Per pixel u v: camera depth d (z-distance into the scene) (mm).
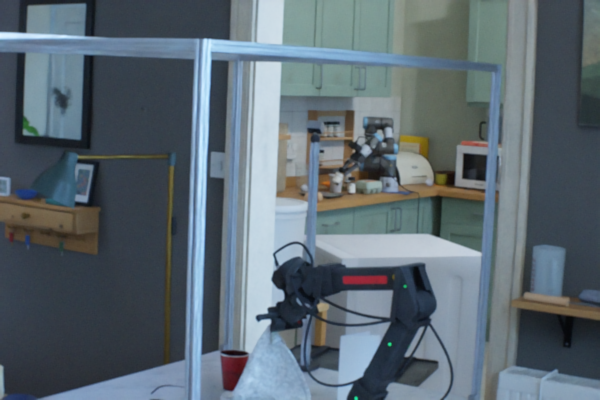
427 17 7533
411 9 7599
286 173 6645
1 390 3366
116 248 4164
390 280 2430
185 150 3941
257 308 3878
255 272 3849
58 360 4394
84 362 4307
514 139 3210
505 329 3262
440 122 7531
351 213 6179
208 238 3906
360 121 7272
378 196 6346
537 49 3167
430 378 4550
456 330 4564
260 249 3860
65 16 4235
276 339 2731
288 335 5888
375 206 6385
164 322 3809
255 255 3840
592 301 3015
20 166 4449
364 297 4421
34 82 4356
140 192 4076
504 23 6874
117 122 4122
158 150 4014
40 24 4319
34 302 4452
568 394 3030
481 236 6770
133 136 4080
